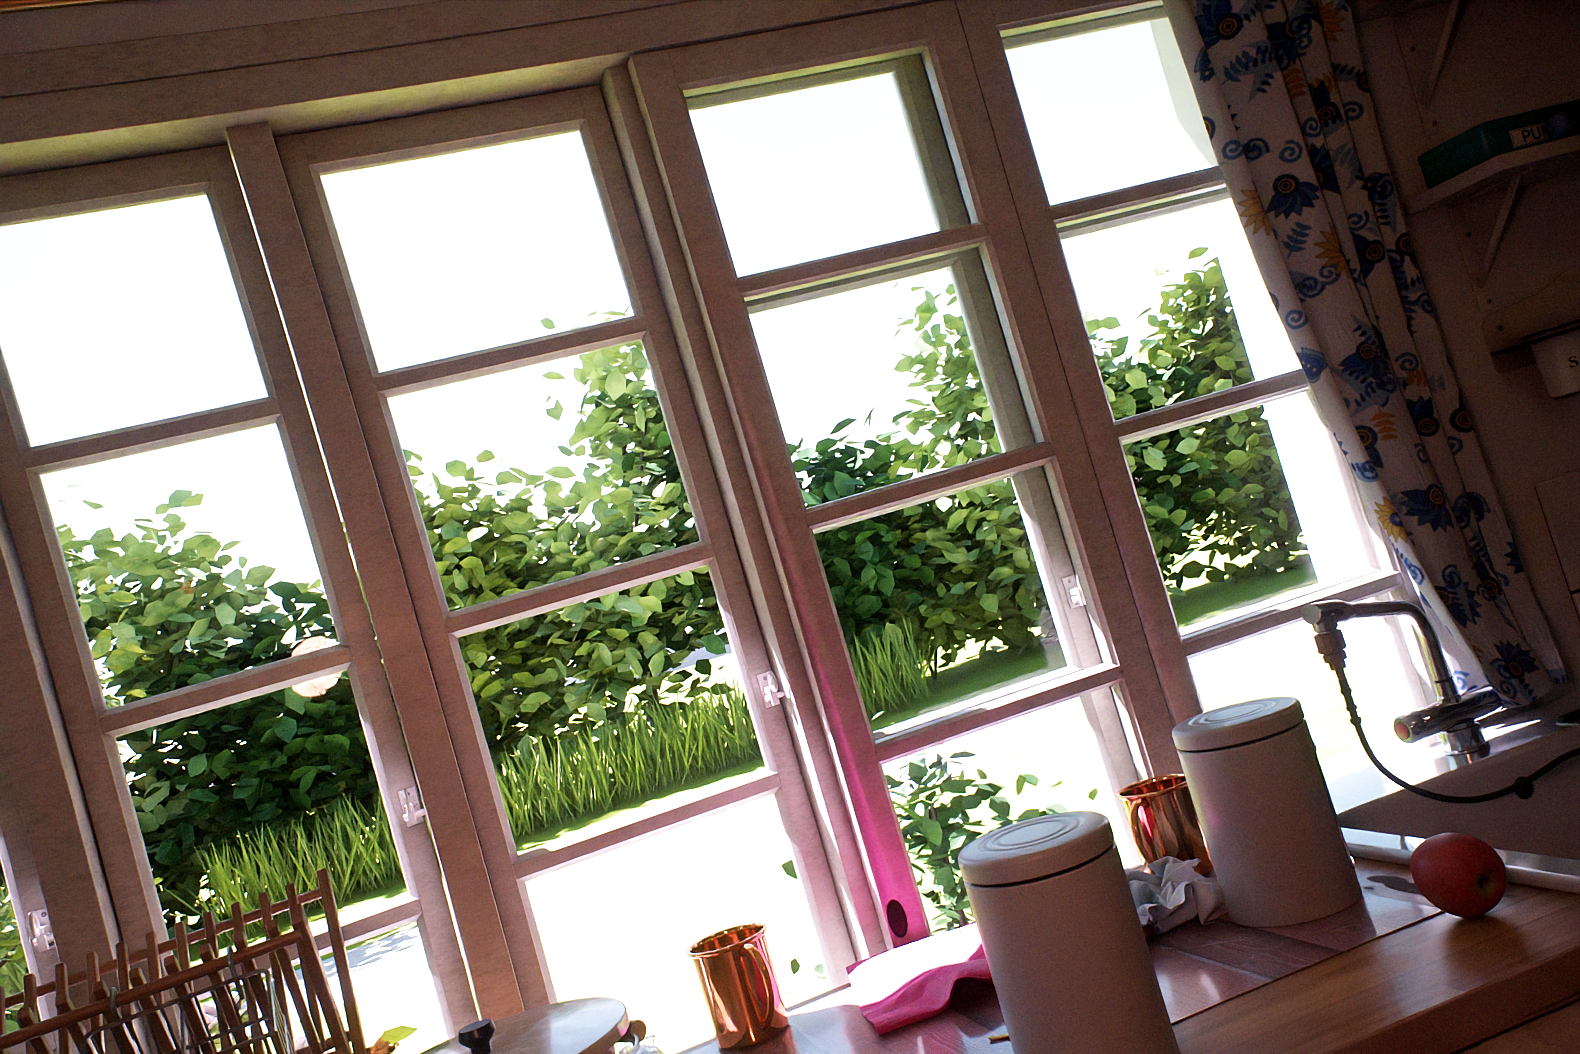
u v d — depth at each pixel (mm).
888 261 1736
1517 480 1999
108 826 1503
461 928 1535
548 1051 1020
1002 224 1781
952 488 1727
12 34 1526
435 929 1578
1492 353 2004
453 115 1689
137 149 1571
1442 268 2006
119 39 1554
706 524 1716
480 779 1609
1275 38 1856
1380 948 1251
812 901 1702
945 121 1790
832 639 1656
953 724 1686
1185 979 1303
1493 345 2011
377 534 1557
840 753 1642
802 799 1710
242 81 1539
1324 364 1806
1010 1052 1251
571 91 1732
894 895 1641
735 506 1683
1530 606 1864
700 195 1674
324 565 1592
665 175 1669
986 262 1785
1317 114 1865
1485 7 2075
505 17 1623
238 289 1604
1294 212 1824
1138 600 1773
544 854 1620
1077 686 1737
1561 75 2098
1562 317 2048
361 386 1623
